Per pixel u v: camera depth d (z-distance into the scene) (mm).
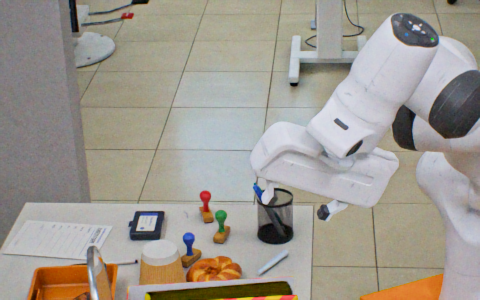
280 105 4827
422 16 5919
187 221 2372
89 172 4263
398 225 3796
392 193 4020
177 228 2344
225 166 4274
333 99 1348
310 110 4765
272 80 5110
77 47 5501
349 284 3455
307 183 1402
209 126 4639
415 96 1366
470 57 1592
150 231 2298
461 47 1595
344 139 1302
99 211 2427
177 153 4399
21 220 2400
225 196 4039
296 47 5356
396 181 4109
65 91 2692
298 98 4896
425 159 2069
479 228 2073
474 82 1343
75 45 5520
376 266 3554
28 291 2130
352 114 1323
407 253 3620
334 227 3797
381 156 1418
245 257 2223
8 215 2877
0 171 2816
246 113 4757
